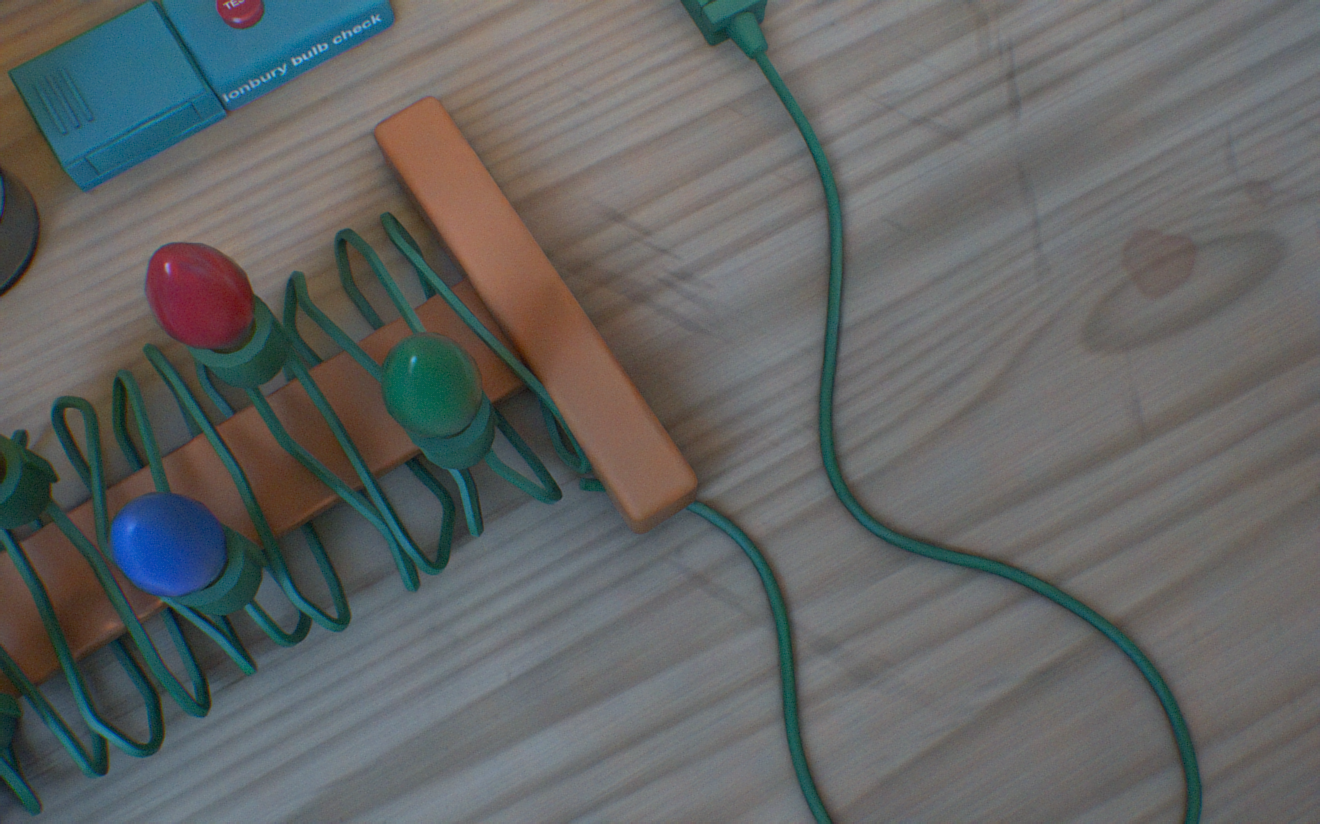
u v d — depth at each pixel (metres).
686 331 0.513
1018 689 0.479
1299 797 0.471
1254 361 0.513
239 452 0.479
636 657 0.480
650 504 0.466
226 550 0.431
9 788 0.465
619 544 0.491
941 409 0.507
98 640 0.461
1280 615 0.488
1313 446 0.505
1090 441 0.504
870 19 0.551
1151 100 0.543
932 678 0.480
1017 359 0.512
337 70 0.541
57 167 0.528
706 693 0.477
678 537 0.492
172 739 0.471
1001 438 0.504
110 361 0.507
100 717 0.448
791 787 0.469
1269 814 0.469
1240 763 0.473
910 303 0.518
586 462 0.480
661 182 0.530
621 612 0.485
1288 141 0.539
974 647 0.483
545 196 0.528
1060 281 0.521
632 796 0.468
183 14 0.521
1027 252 0.524
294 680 0.477
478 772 0.469
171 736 0.471
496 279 0.487
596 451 0.471
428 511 0.493
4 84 0.537
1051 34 0.550
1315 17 0.554
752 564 0.490
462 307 0.484
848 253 0.523
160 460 0.468
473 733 0.473
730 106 0.539
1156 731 0.476
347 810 0.465
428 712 0.474
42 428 0.500
